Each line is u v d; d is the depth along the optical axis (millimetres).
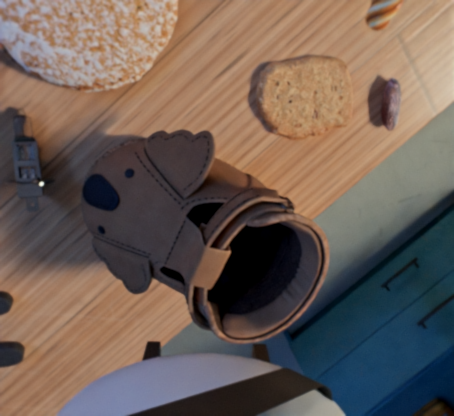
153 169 215
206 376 86
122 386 87
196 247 200
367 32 244
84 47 195
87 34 192
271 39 231
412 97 271
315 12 231
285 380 86
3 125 214
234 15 221
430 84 270
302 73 238
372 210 1515
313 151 269
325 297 1642
